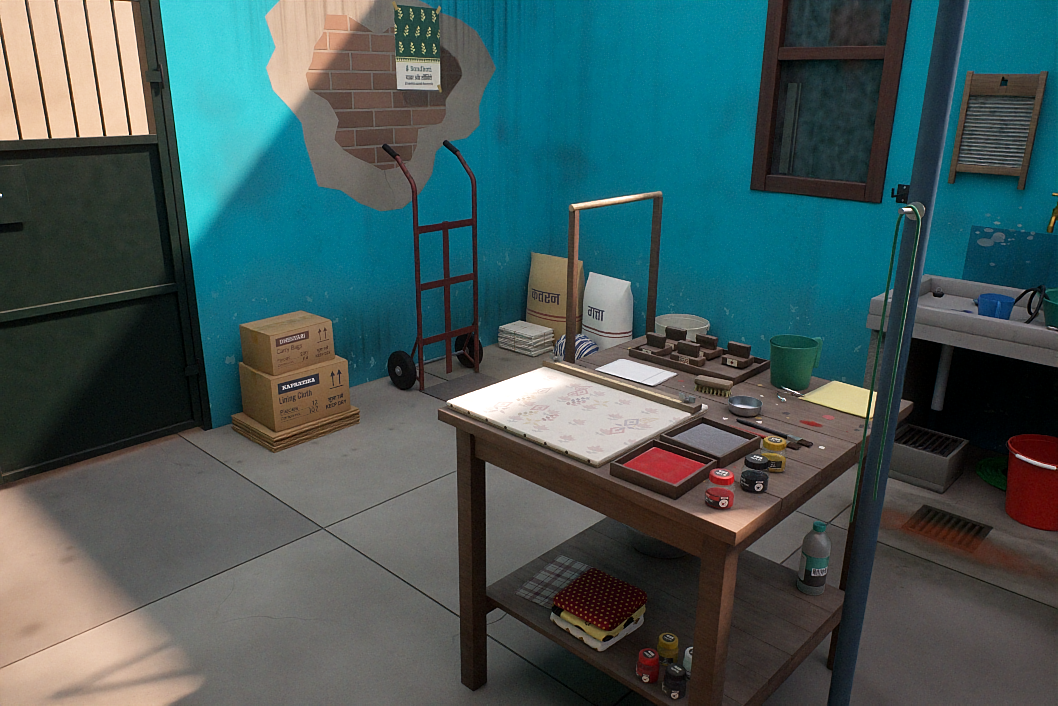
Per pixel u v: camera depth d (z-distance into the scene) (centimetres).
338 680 215.7
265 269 368.5
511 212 474.7
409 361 407.3
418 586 255.8
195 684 213.7
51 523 289.3
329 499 307.7
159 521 291.3
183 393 356.2
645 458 162.1
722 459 161.4
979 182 334.1
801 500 169.7
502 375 437.7
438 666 221.2
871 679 218.2
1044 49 308.7
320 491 313.6
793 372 201.2
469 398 191.5
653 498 150.6
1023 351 283.0
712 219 423.0
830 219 380.2
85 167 307.2
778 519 162.9
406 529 287.9
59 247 307.0
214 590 252.7
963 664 224.2
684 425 175.7
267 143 355.3
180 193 333.1
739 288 421.3
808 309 397.9
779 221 397.8
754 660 186.1
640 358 224.7
